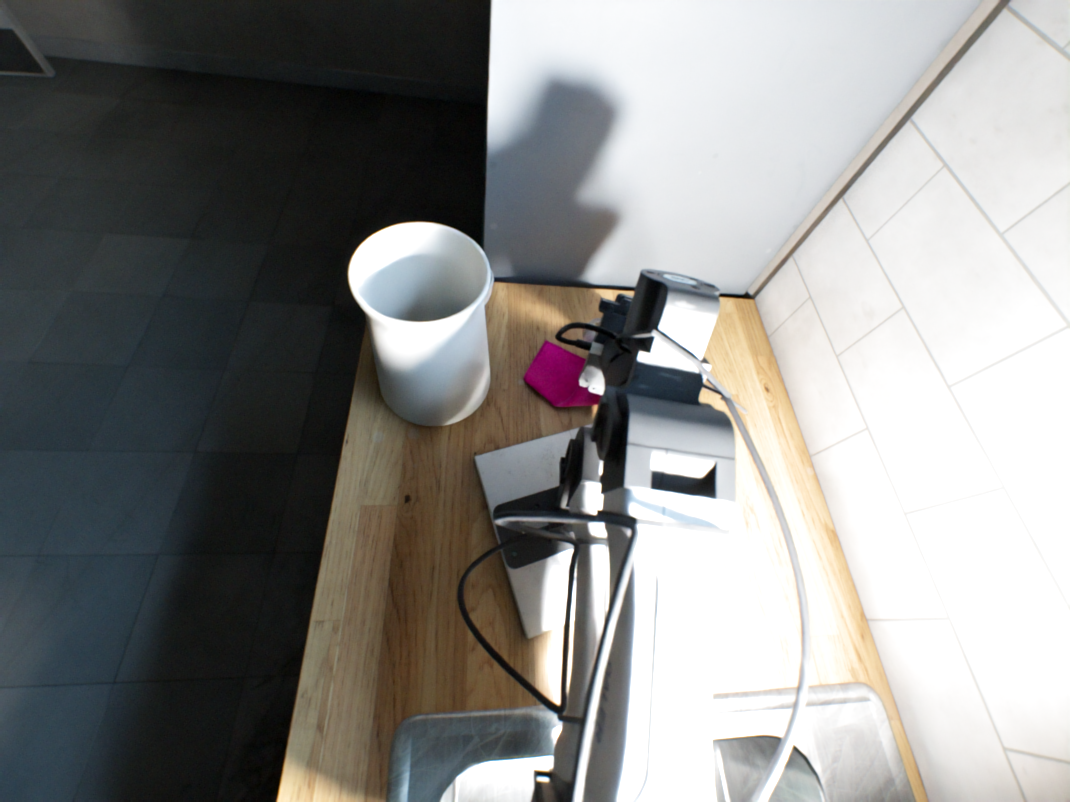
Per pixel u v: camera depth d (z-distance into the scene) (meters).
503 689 0.418
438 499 0.496
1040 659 0.341
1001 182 0.378
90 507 1.238
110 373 1.435
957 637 0.401
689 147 0.505
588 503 0.356
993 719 0.370
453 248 0.441
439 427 0.538
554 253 0.644
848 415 0.531
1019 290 0.363
